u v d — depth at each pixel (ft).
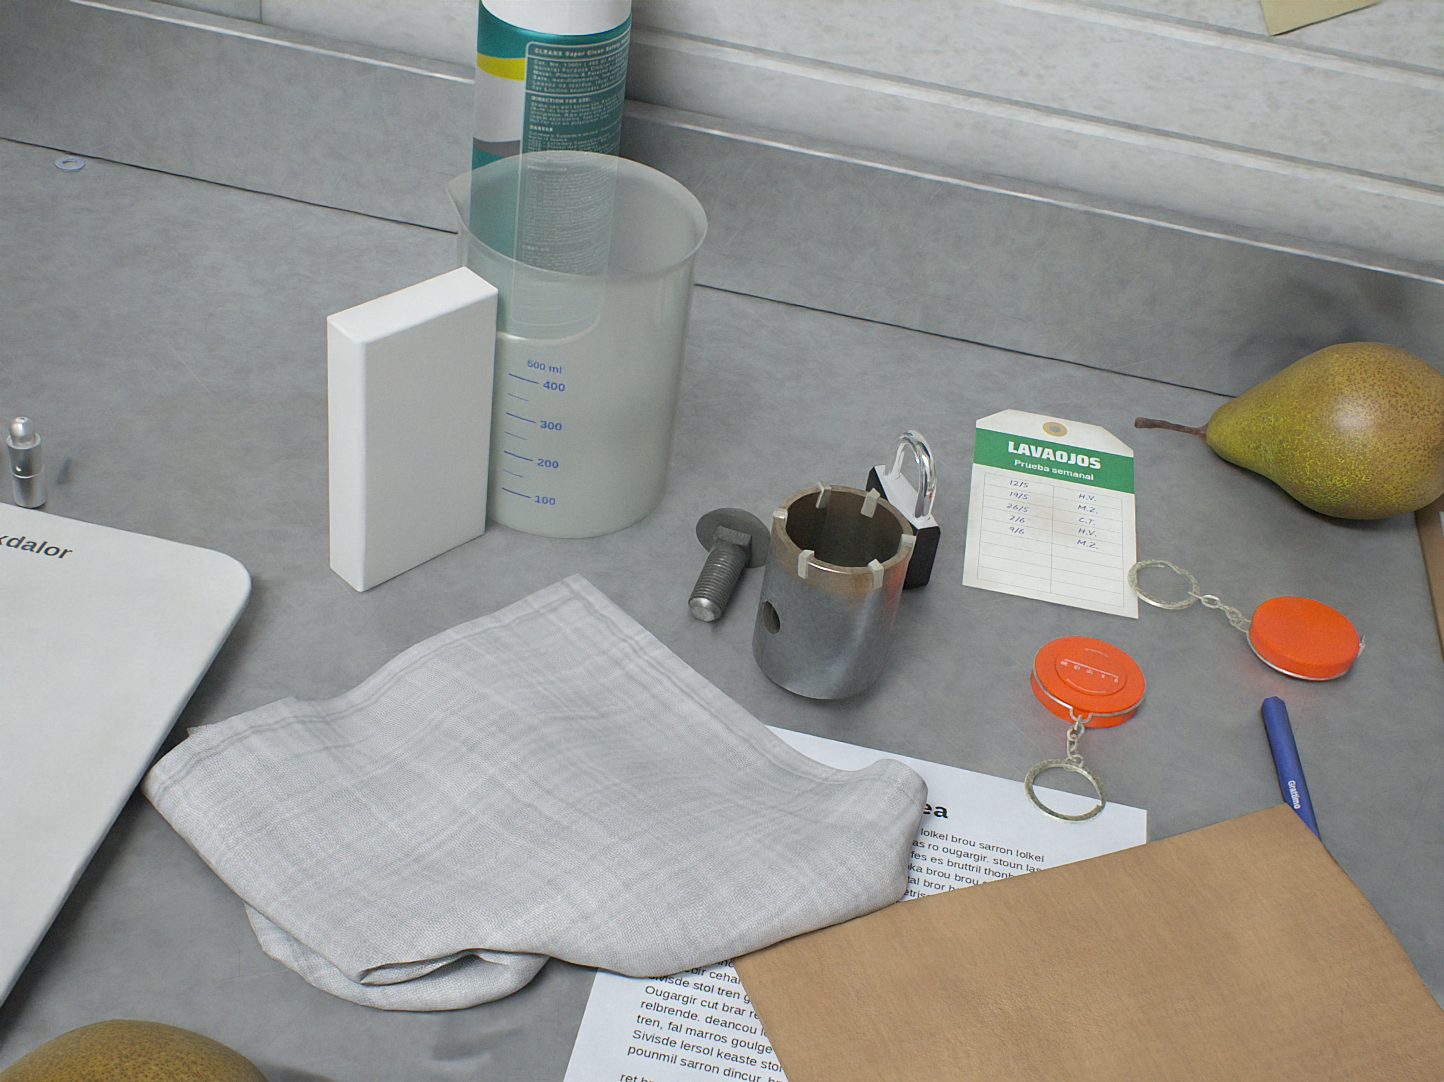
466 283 2.153
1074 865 2.053
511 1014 1.821
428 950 1.760
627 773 2.010
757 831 1.951
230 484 2.386
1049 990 1.908
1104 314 2.812
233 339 2.633
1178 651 2.379
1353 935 1.993
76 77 2.878
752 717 2.174
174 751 1.955
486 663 2.150
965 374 2.814
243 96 2.847
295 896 1.838
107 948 1.818
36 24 2.835
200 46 2.808
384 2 2.776
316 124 2.854
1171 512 2.610
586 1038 1.810
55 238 2.771
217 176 2.941
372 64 2.776
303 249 2.838
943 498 2.565
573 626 2.258
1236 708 2.310
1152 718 2.275
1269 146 2.670
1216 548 2.559
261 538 2.314
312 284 2.767
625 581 2.342
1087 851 2.089
